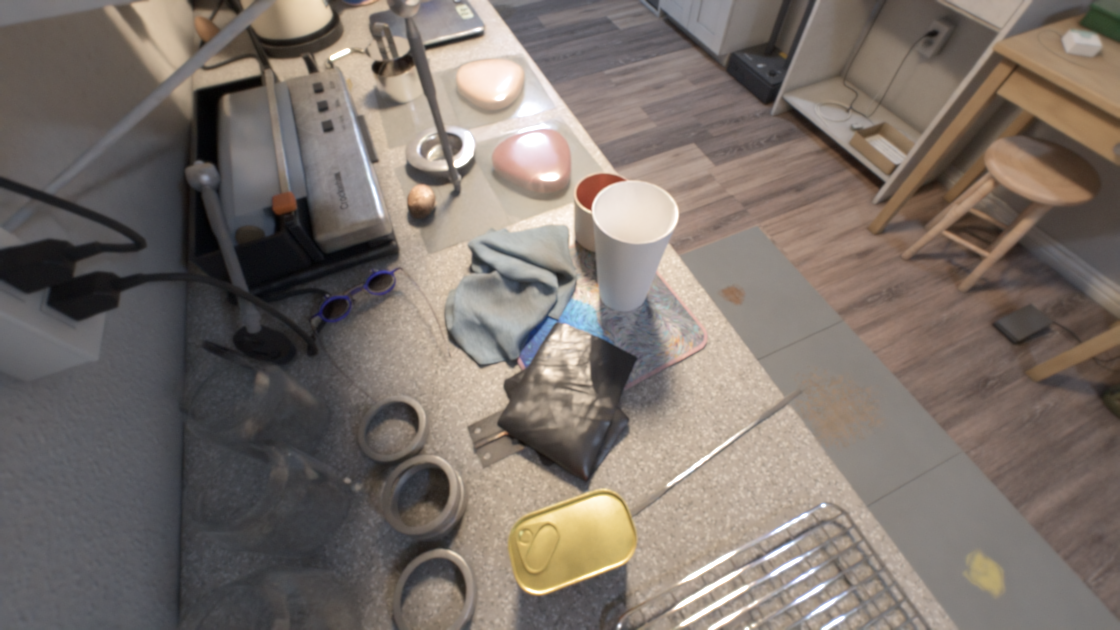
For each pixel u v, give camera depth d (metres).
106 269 0.480
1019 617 1.126
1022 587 1.161
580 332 0.543
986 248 1.719
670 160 2.086
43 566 0.318
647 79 2.449
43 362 0.346
